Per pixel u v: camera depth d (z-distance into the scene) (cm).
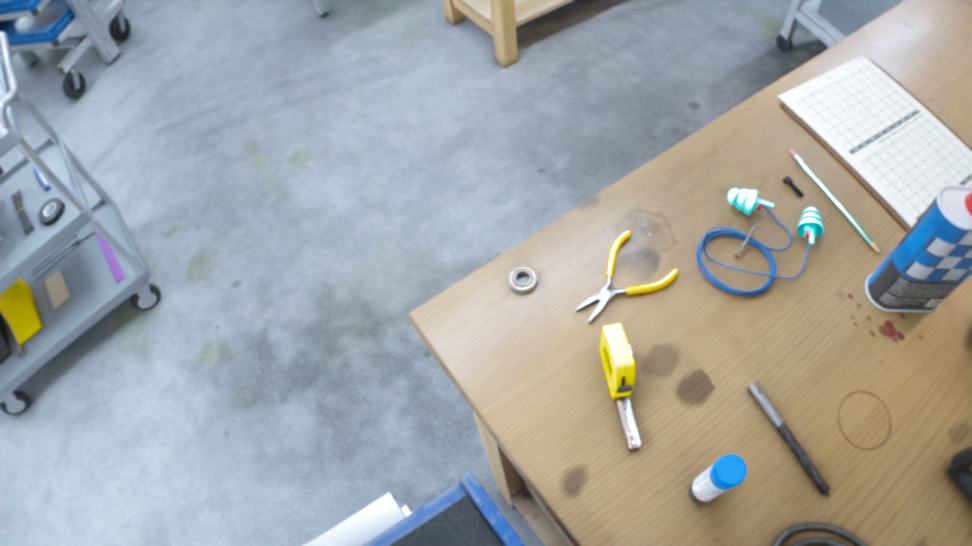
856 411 52.8
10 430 153.5
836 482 49.5
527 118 199.3
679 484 51.4
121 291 156.2
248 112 214.4
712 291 61.3
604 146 190.2
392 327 162.9
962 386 52.3
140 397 157.2
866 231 63.3
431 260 173.1
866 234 62.3
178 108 221.1
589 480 52.5
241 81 224.9
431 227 179.1
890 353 55.4
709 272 61.4
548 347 59.7
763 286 59.8
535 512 118.1
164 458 147.2
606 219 67.1
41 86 246.4
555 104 201.8
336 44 230.7
